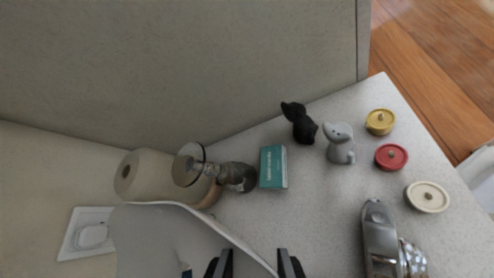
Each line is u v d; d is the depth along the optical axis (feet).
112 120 1.045
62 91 0.808
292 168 1.075
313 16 0.673
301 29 0.713
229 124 1.281
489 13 3.131
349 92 1.060
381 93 0.967
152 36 0.651
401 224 0.746
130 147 1.366
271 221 1.027
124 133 1.184
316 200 0.945
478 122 2.721
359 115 0.985
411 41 3.633
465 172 2.275
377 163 0.812
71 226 0.962
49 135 1.035
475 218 0.652
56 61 0.681
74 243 0.931
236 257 0.405
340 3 0.646
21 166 0.904
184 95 0.948
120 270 0.528
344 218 0.854
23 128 0.956
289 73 0.919
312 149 1.053
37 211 0.898
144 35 0.643
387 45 3.857
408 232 0.727
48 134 1.033
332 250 0.834
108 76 0.774
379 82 0.992
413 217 0.735
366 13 0.701
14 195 0.854
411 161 0.801
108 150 1.276
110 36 0.629
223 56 0.770
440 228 0.686
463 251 0.639
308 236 0.905
